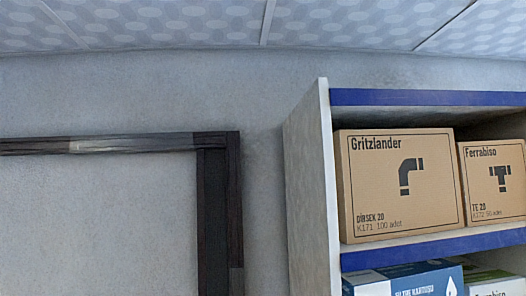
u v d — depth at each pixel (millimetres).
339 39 835
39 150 728
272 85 862
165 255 752
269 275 774
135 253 743
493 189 535
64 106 781
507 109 562
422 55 944
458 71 953
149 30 730
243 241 781
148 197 771
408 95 483
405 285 470
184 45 827
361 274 507
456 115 602
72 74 799
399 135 527
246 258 775
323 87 470
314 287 510
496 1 641
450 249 447
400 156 520
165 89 823
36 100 774
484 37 823
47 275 706
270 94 857
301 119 593
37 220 725
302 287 604
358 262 427
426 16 712
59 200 740
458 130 788
